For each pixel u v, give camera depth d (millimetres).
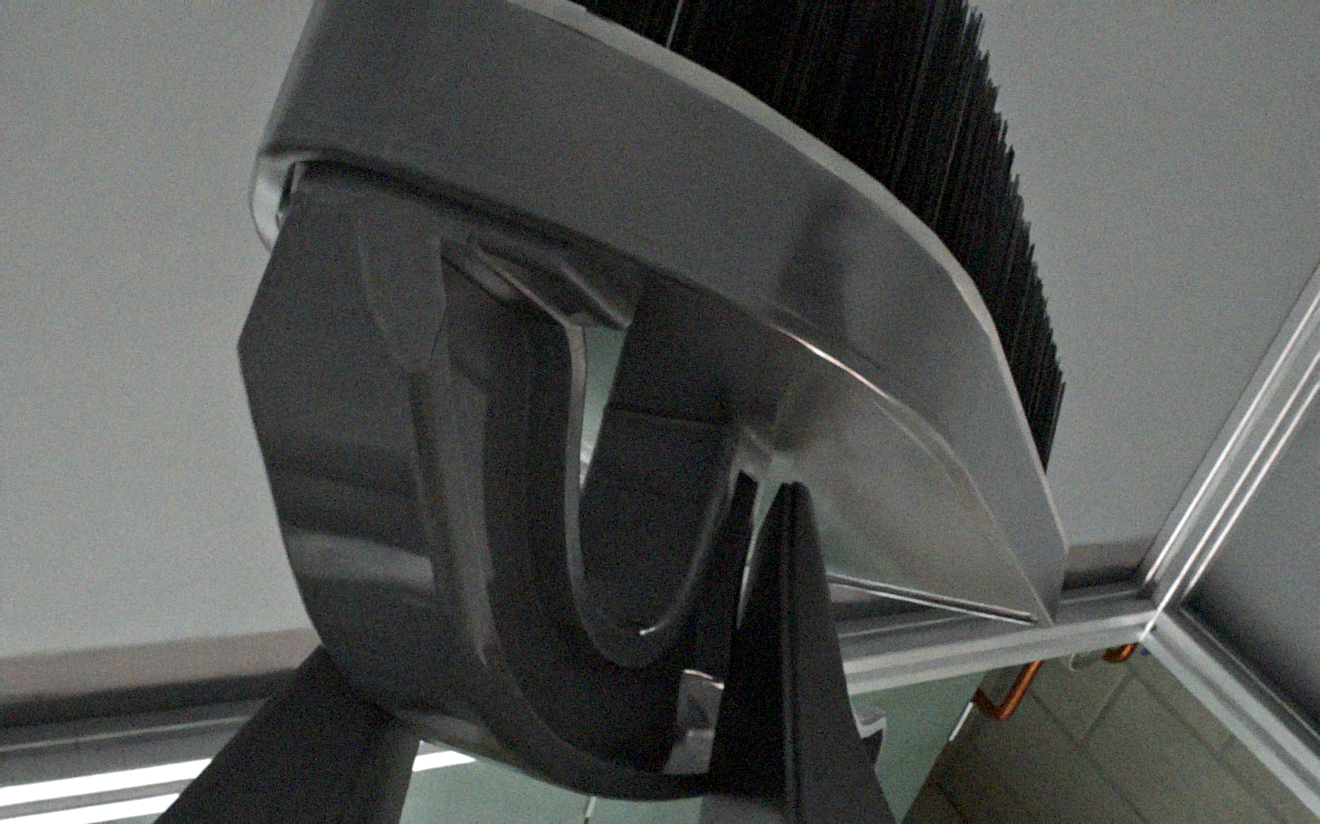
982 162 128
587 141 74
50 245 449
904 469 117
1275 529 923
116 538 539
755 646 116
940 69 105
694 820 1140
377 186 72
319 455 77
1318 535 891
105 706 594
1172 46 653
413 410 72
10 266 447
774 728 104
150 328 487
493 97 72
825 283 84
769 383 99
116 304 475
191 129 447
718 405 111
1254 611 941
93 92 424
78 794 580
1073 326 762
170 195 459
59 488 511
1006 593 181
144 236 463
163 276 477
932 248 94
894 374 91
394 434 73
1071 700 2041
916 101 99
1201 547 944
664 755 123
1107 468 883
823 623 109
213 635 598
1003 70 609
